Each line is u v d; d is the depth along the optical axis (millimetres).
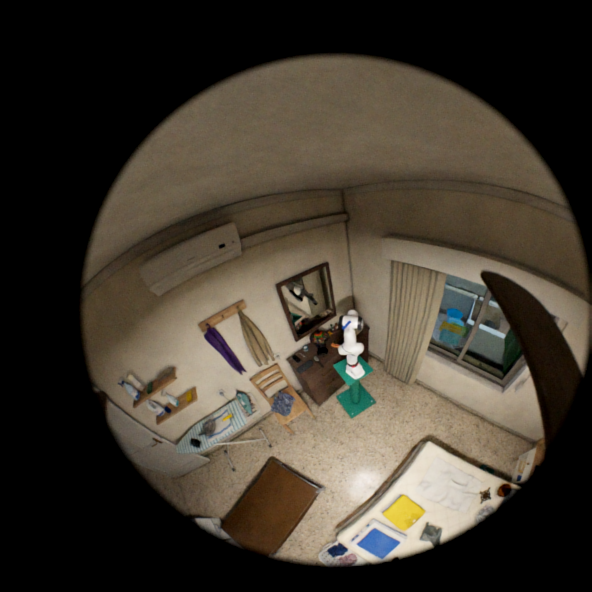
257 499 874
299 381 2316
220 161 287
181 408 1019
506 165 266
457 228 1075
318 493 1127
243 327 1440
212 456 1475
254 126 187
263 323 1679
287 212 1417
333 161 572
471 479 690
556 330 81
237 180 519
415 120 201
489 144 191
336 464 1526
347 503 1077
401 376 2376
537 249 601
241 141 229
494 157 254
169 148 114
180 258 796
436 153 397
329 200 1673
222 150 234
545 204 388
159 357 941
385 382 2472
